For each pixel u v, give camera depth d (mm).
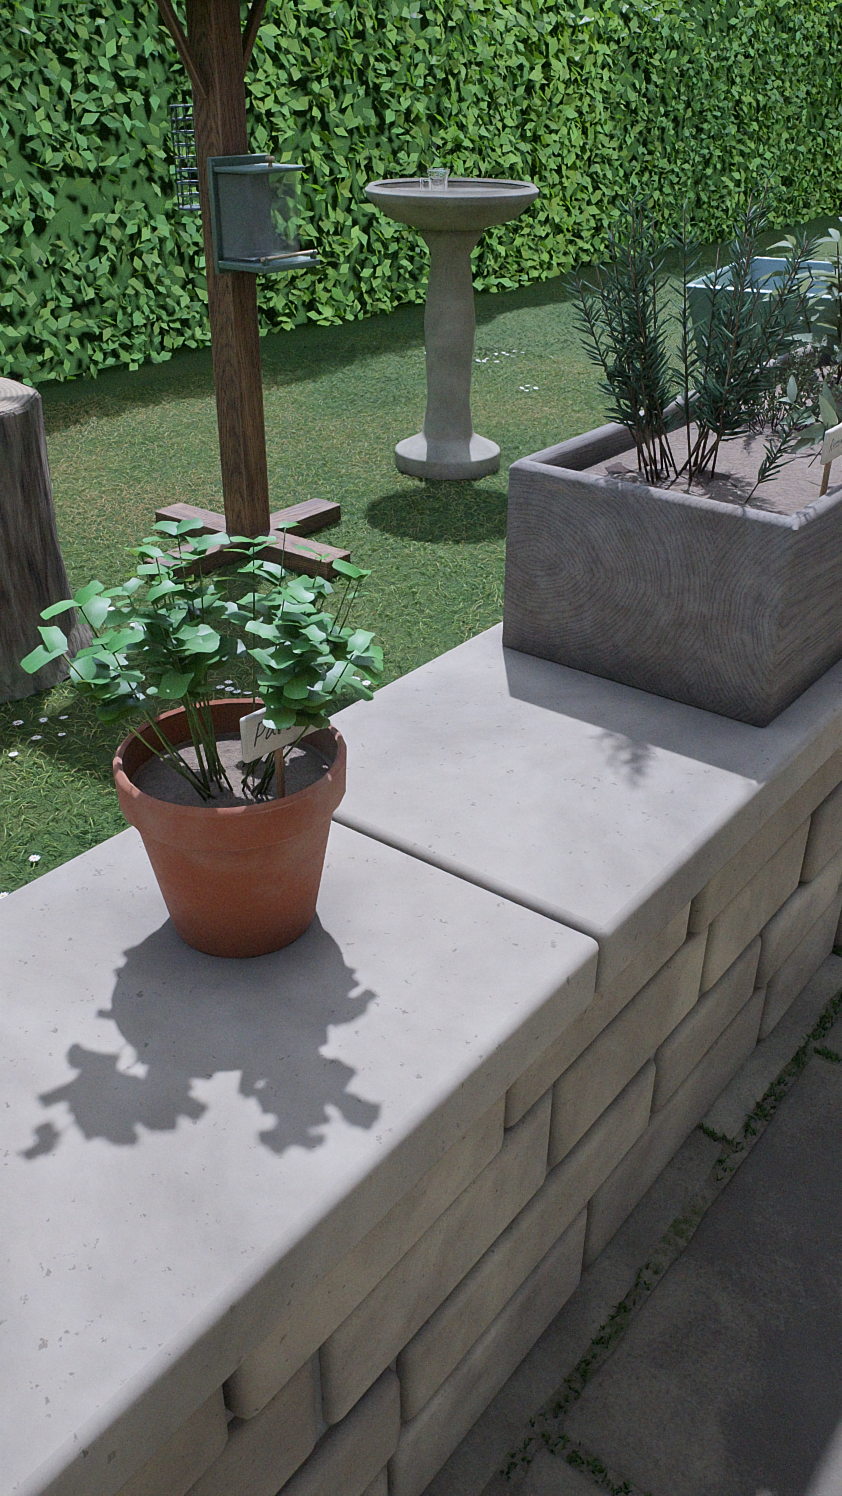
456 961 829
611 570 1158
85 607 742
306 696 695
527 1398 1099
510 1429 1074
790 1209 1282
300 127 5199
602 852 945
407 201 3126
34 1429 543
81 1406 553
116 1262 619
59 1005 788
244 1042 759
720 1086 1393
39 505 2271
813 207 9697
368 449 3821
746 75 7927
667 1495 1025
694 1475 1039
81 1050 752
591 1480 1037
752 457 1296
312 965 824
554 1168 1048
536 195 3242
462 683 1203
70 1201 652
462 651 1269
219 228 2577
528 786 1032
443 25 5620
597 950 851
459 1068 742
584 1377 1120
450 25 5661
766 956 1364
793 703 1170
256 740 738
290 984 807
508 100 6137
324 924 864
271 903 804
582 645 1214
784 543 1038
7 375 4489
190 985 806
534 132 6492
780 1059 1477
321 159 5343
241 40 2488
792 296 1090
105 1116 705
